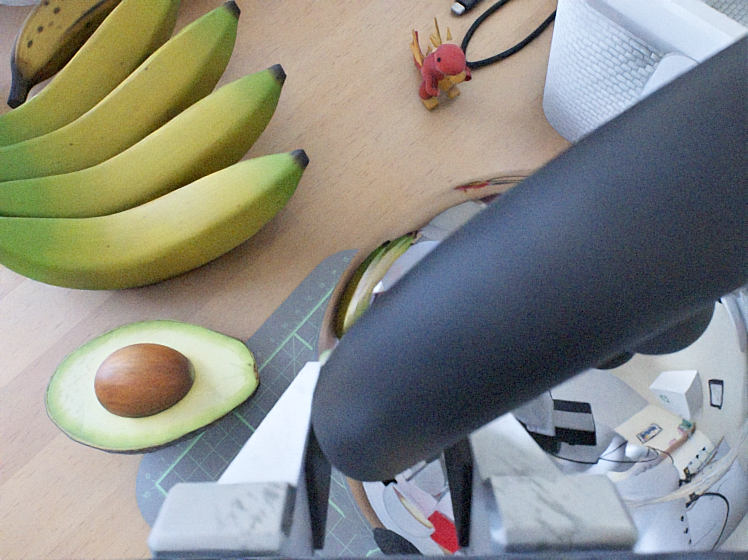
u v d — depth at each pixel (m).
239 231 0.277
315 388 0.087
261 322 0.299
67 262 0.271
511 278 0.055
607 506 0.075
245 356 0.267
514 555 0.064
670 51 0.226
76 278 0.279
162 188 0.290
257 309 0.302
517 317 0.055
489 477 0.082
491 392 0.060
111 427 0.247
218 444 0.276
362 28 0.364
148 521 0.265
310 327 0.294
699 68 0.053
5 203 0.269
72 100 0.314
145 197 0.291
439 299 0.060
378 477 0.086
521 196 0.057
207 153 0.286
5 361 0.298
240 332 0.298
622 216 0.050
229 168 0.269
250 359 0.266
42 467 0.278
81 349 0.269
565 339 0.054
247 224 0.275
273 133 0.340
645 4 0.210
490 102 0.341
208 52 0.299
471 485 0.096
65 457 0.279
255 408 0.281
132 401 0.243
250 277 0.308
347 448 0.079
